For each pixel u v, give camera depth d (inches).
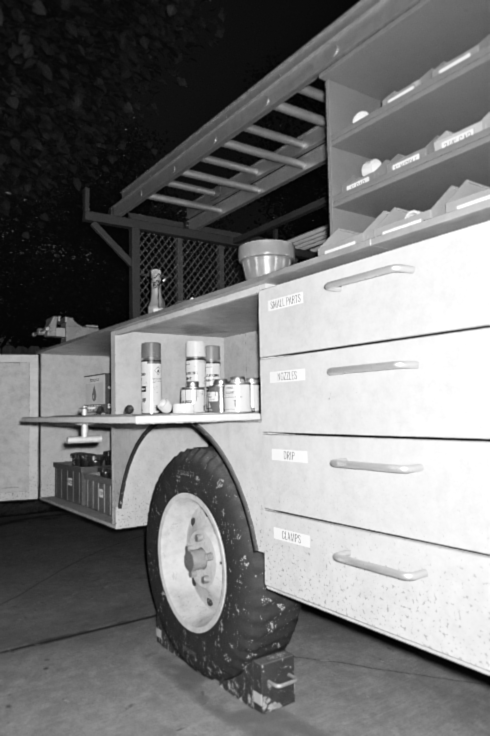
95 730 51.13
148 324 67.63
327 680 59.65
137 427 69.39
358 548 39.02
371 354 38.50
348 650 66.95
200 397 65.70
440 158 43.87
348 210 54.17
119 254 108.80
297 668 62.56
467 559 32.32
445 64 44.78
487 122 42.39
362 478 38.88
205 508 59.26
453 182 47.93
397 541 36.34
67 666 64.24
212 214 112.64
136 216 117.28
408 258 36.19
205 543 62.15
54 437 103.04
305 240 127.54
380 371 37.82
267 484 47.37
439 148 44.91
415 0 52.80
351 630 72.97
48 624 77.22
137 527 141.42
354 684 58.66
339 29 62.99
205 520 63.62
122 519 74.46
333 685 58.54
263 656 55.16
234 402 57.19
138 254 110.50
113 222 108.08
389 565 36.82
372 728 50.53
